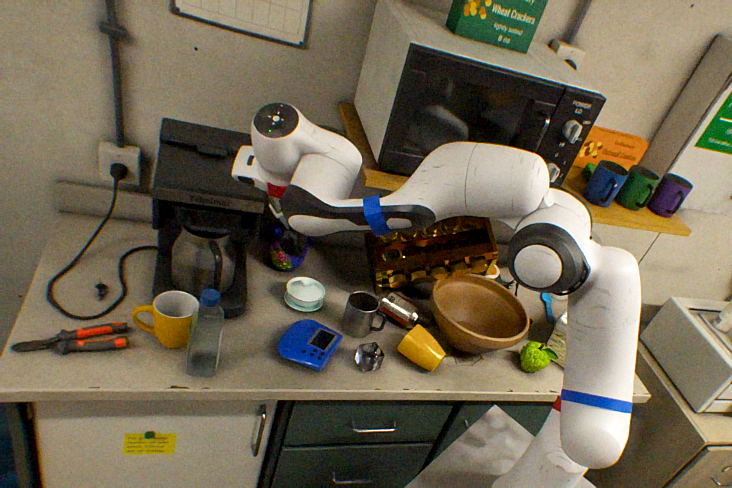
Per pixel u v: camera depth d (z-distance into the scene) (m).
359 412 1.418
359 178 1.643
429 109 1.489
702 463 2.054
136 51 1.294
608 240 2.075
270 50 1.355
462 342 1.473
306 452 1.477
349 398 1.338
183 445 1.387
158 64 1.320
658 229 1.523
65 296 1.273
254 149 0.919
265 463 1.575
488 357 1.575
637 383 1.706
